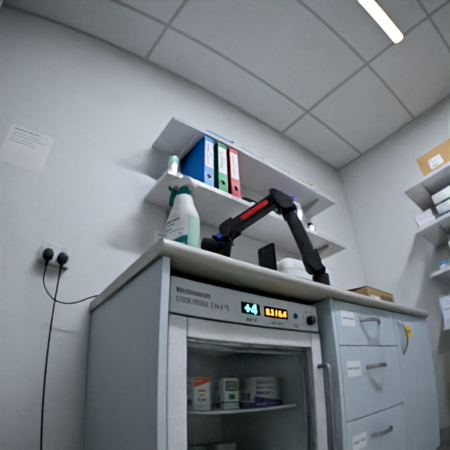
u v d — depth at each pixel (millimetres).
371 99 2135
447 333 1641
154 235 1361
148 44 1772
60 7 1445
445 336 1646
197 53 1854
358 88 2058
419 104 2117
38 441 731
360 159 2693
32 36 1379
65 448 771
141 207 1382
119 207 1312
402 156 2310
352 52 1797
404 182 2248
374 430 806
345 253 2302
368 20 1566
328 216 2375
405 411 959
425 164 1789
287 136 2517
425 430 1009
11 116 1143
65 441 784
